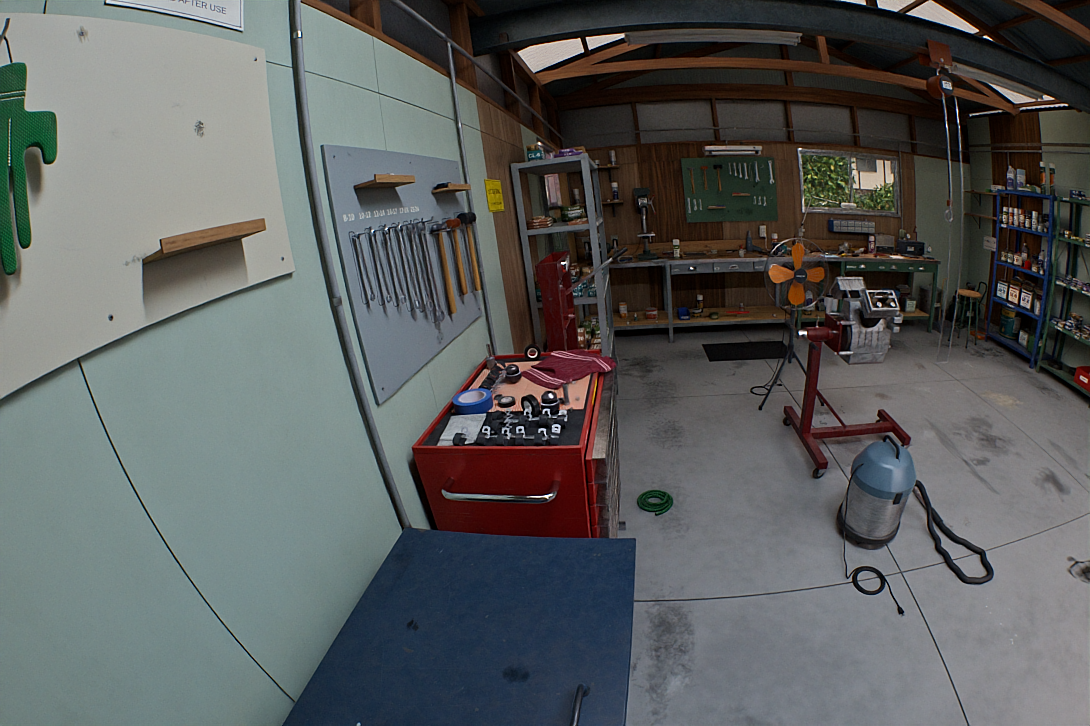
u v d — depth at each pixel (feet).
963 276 12.536
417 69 3.861
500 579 2.439
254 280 2.031
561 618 2.111
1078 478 3.931
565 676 1.762
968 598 3.469
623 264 13.917
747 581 5.220
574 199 15.015
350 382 2.978
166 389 1.503
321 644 2.280
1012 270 9.466
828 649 3.818
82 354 1.050
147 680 1.058
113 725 0.788
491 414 4.085
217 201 1.717
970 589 3.570
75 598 0.866
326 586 2.459
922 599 3.850
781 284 14.810
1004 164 8.512
